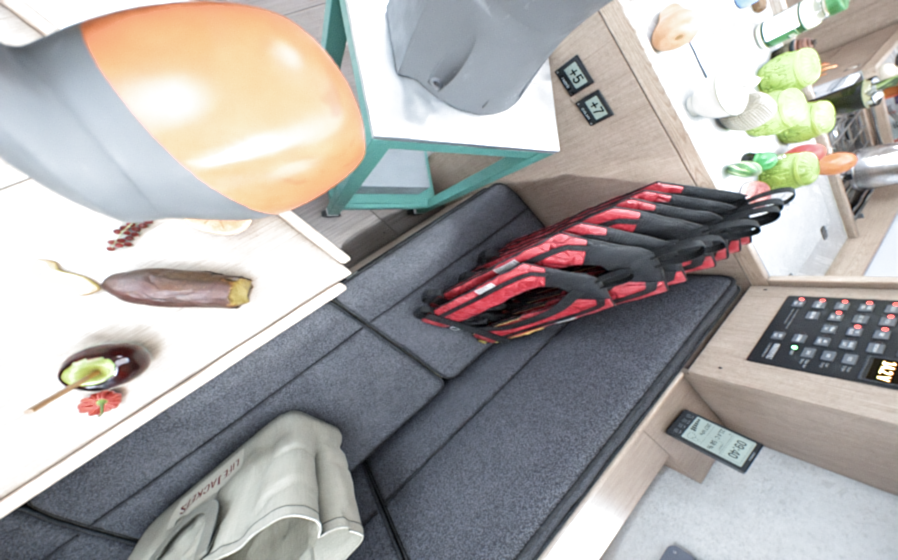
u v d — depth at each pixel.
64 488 0.567
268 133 0.138
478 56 0.415
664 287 0.625
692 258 0.531
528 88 0.568
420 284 0.851
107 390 0.381
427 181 0.992
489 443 0.680
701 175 0.615
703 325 0.688
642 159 0.659
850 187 1.141
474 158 0.982
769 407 0.581
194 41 0.121
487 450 0.667
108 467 0.589
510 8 0.349
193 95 0.125
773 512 0.642
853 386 0.486
